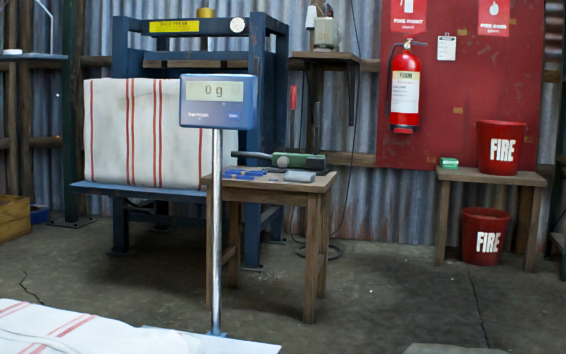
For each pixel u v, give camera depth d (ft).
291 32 9.946
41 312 2.837
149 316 6.478
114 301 6.870
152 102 6.977
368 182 10.053
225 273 8.140
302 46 9.906
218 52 8.401
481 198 9.608
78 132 11.030
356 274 8.255
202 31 8.578
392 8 9.195
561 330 6.178
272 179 6.315
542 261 8.947
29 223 9.774
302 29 9.858
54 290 7.097
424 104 9.323
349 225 10.219
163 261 8.575
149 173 7.125
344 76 9.826
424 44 8.833
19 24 11.238
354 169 10.069
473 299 7.257
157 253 8.970
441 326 6.395
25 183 11.540
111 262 8.399
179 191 6.941
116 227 8.773
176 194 6.780
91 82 7.133
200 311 6.708
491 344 5.882
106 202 11.339
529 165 9.051
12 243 9.078
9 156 11.221
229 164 7.620
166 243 9.562
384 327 6.375
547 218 9.374
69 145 10.303
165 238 9.871
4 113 11.195
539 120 8.968
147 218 8.761
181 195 6.767
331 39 8.305
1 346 2.372
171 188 7.123
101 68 10.871
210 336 5.438
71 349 2.405
